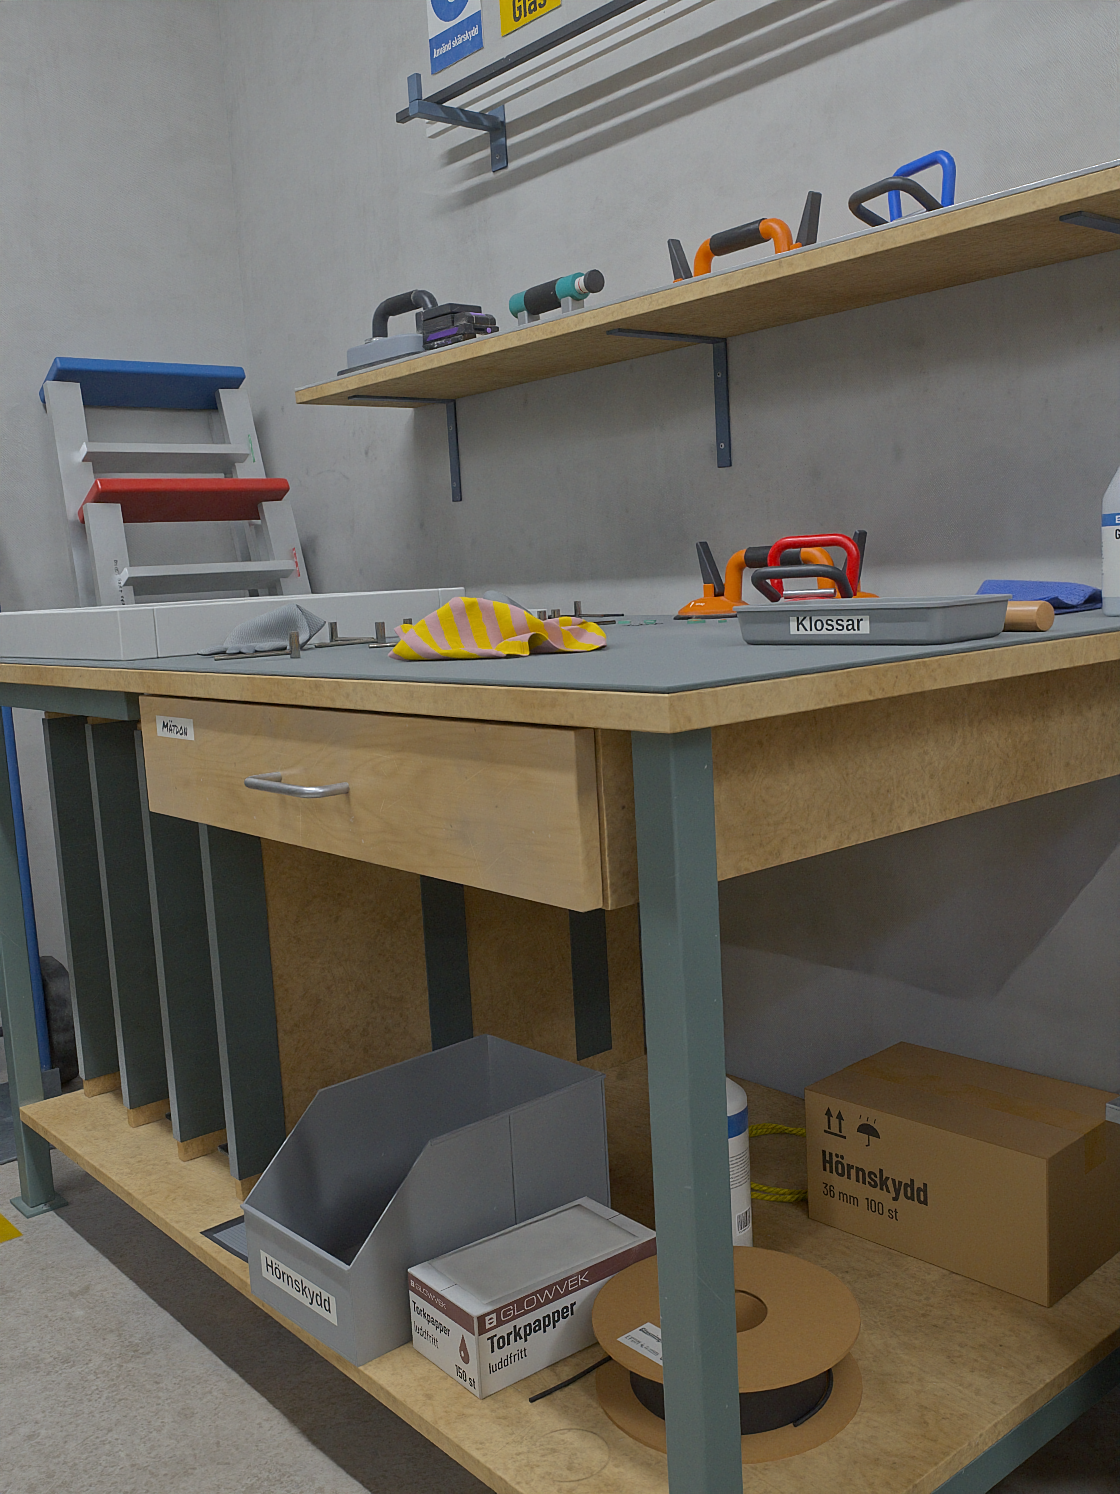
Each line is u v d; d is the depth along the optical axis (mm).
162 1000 1847
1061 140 1547
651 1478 1169
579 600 2278
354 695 1147
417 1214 1396
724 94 1908
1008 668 1101
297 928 1764
